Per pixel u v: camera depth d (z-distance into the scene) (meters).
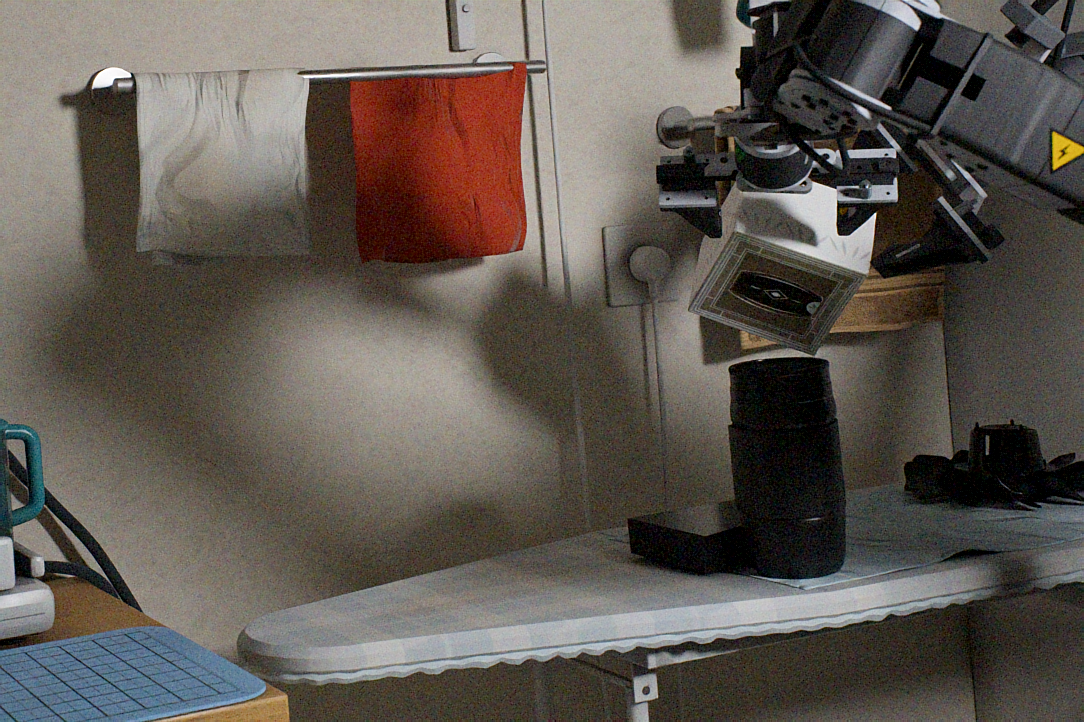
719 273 1.496
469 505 1.788
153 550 1.654
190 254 1.581
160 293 1.661
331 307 1.730
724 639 1.377
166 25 1.667
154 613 1.654
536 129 1.826
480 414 1.795
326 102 1.732
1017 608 1.969
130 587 1.645
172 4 1.670
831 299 1.483
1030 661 1.959
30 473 1.474
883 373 1.999
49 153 1.620
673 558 1.465
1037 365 1.914
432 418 1.773
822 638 1.959
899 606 1.379
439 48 1.783
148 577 1.652
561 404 1.833
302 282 1.719
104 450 1.637
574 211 1.843
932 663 2.018
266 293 1.703
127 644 1.337
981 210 1.967
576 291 1.842
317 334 1.724
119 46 1.649
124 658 1.296
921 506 1.659
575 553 1.555
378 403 1.749
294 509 1.711
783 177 1.339
